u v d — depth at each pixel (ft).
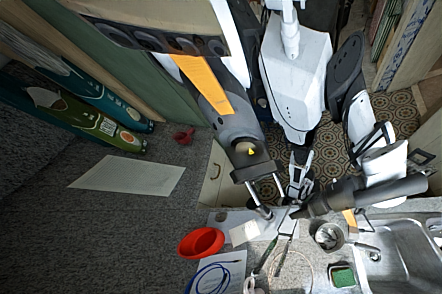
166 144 2.418
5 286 1.693
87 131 2.022
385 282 2.090
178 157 2.333
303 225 1.911
